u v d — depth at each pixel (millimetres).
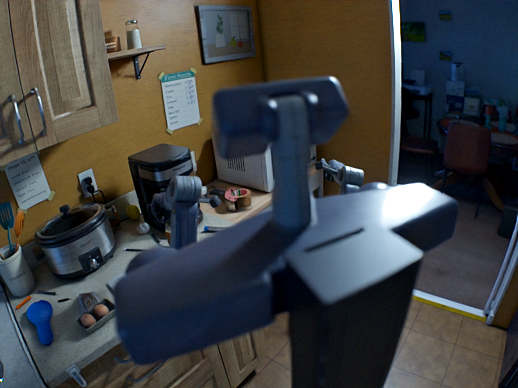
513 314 1438
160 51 1388
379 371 394
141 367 921
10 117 705
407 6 3842
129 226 1345
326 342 303
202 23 1501
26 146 763
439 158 4077
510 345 1242
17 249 967
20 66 689
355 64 1584
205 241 438
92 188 1253
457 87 3718
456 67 3623
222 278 364
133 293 349
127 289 356
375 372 389
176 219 742
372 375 390
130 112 1352
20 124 701
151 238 1240
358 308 300
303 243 411
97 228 1044
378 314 322
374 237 358
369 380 394
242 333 364
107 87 926
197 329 334
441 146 4104
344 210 475
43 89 764
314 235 425
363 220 443
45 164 1095
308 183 420
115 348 831
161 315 319
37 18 688
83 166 1231
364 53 1524
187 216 750
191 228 756
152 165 1113
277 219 446
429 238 448
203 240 441
